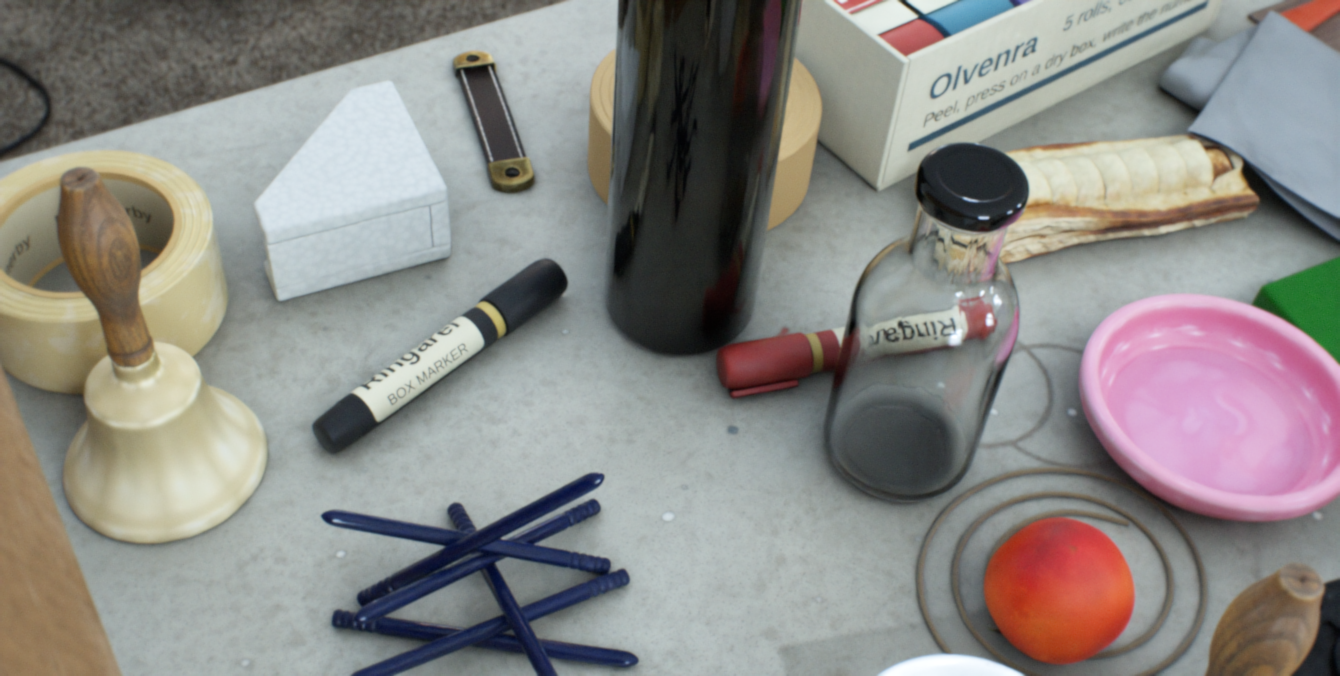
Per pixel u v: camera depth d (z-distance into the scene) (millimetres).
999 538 629
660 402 666
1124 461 630
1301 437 666
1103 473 657
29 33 1984
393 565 599
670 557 611
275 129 772
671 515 625
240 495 610
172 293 632
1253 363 693
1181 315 694
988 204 526
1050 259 746
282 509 614
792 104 738
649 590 600
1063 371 696
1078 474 655
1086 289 734
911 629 596
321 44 2010
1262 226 774
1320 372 671
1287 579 431
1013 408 678
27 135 1835
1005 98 790
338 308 691
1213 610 612
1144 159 751
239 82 1954
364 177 684
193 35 2007
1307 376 678
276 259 670
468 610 588
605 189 743
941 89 744
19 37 1974
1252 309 689
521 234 732
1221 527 641
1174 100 841
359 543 605
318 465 630
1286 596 430
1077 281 737
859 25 725
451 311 695
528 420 654
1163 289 738
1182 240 763
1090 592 556
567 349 684
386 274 708
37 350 626
